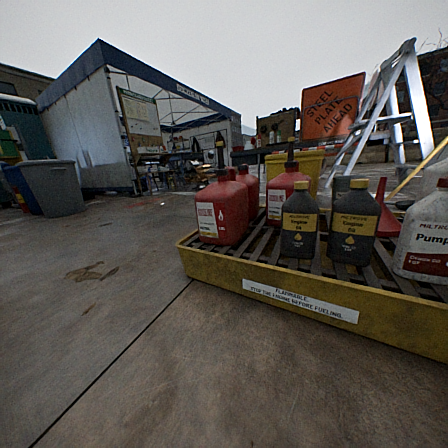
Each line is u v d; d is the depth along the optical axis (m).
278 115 3.183
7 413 0.337
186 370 0.379
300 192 0.456
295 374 0.353
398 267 0.396
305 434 0.276
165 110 6.357
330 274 0.439
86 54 2.587
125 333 0.481
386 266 0.438
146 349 0.432
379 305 0.364
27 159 3.180
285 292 0.477
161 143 3.381
